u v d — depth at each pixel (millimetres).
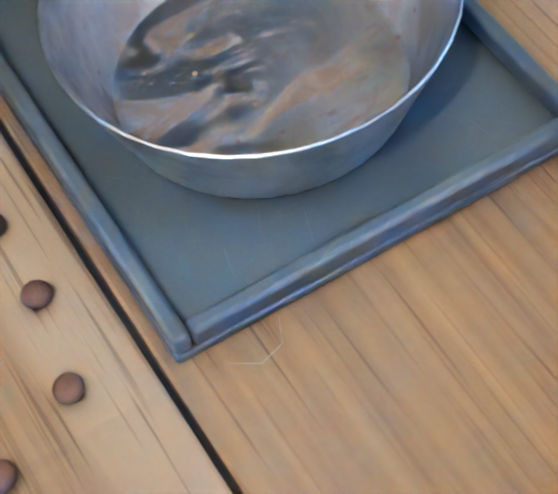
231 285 410
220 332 400
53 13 427
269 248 416
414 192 423
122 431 391
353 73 447
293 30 459
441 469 377
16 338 410
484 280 409
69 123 448
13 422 395
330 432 386
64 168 428
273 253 415
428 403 388
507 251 414
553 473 374
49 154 432
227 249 417
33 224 433
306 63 451
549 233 416
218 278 411
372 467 379
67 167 428
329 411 390
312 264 402
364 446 383
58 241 428
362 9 462
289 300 407
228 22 463
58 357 406
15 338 411
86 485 383
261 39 458
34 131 438
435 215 418
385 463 380
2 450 391
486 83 444
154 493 380
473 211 422
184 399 396
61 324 412
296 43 456
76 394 393
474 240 417
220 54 456
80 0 442
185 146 436
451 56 451
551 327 398
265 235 418
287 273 401
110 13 455
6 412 397
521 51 439
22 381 402
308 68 449
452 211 420
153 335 407
